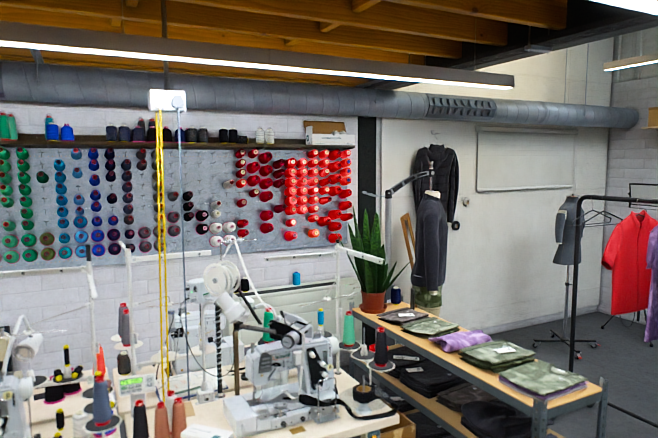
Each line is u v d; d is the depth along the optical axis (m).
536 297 5.496
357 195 4.354
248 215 3.892
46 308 3.329
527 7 2.279
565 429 3.387
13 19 2.316
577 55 5.427
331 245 4.280
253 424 1.944
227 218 3.817
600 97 5.668
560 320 5.718
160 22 2.274
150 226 3.565
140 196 3.514
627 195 5.644
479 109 4.411
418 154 4.475
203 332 2.196
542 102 4.832
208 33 2.725
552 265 5.567
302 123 4.049
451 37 2.566
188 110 3.629
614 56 5.755
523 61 5.069
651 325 2.837
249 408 2.005
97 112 3.358
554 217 5.506
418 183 4.465
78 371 2.022
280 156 3.967
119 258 3.490
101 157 3.377
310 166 4.040
